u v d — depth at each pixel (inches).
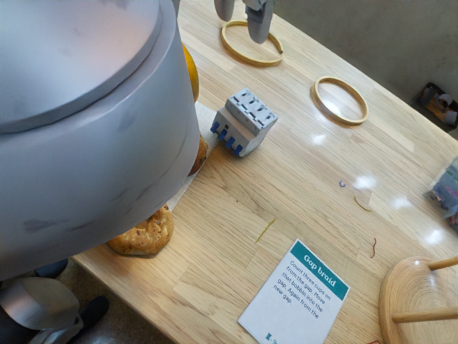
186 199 15.83
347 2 69.12
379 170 22.22
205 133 18.74
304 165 19.95
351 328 14.63
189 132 2.98
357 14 69.68
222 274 14.21
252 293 14.13
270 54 26.27
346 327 14.58
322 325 14.18
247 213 16.53
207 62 22.81
